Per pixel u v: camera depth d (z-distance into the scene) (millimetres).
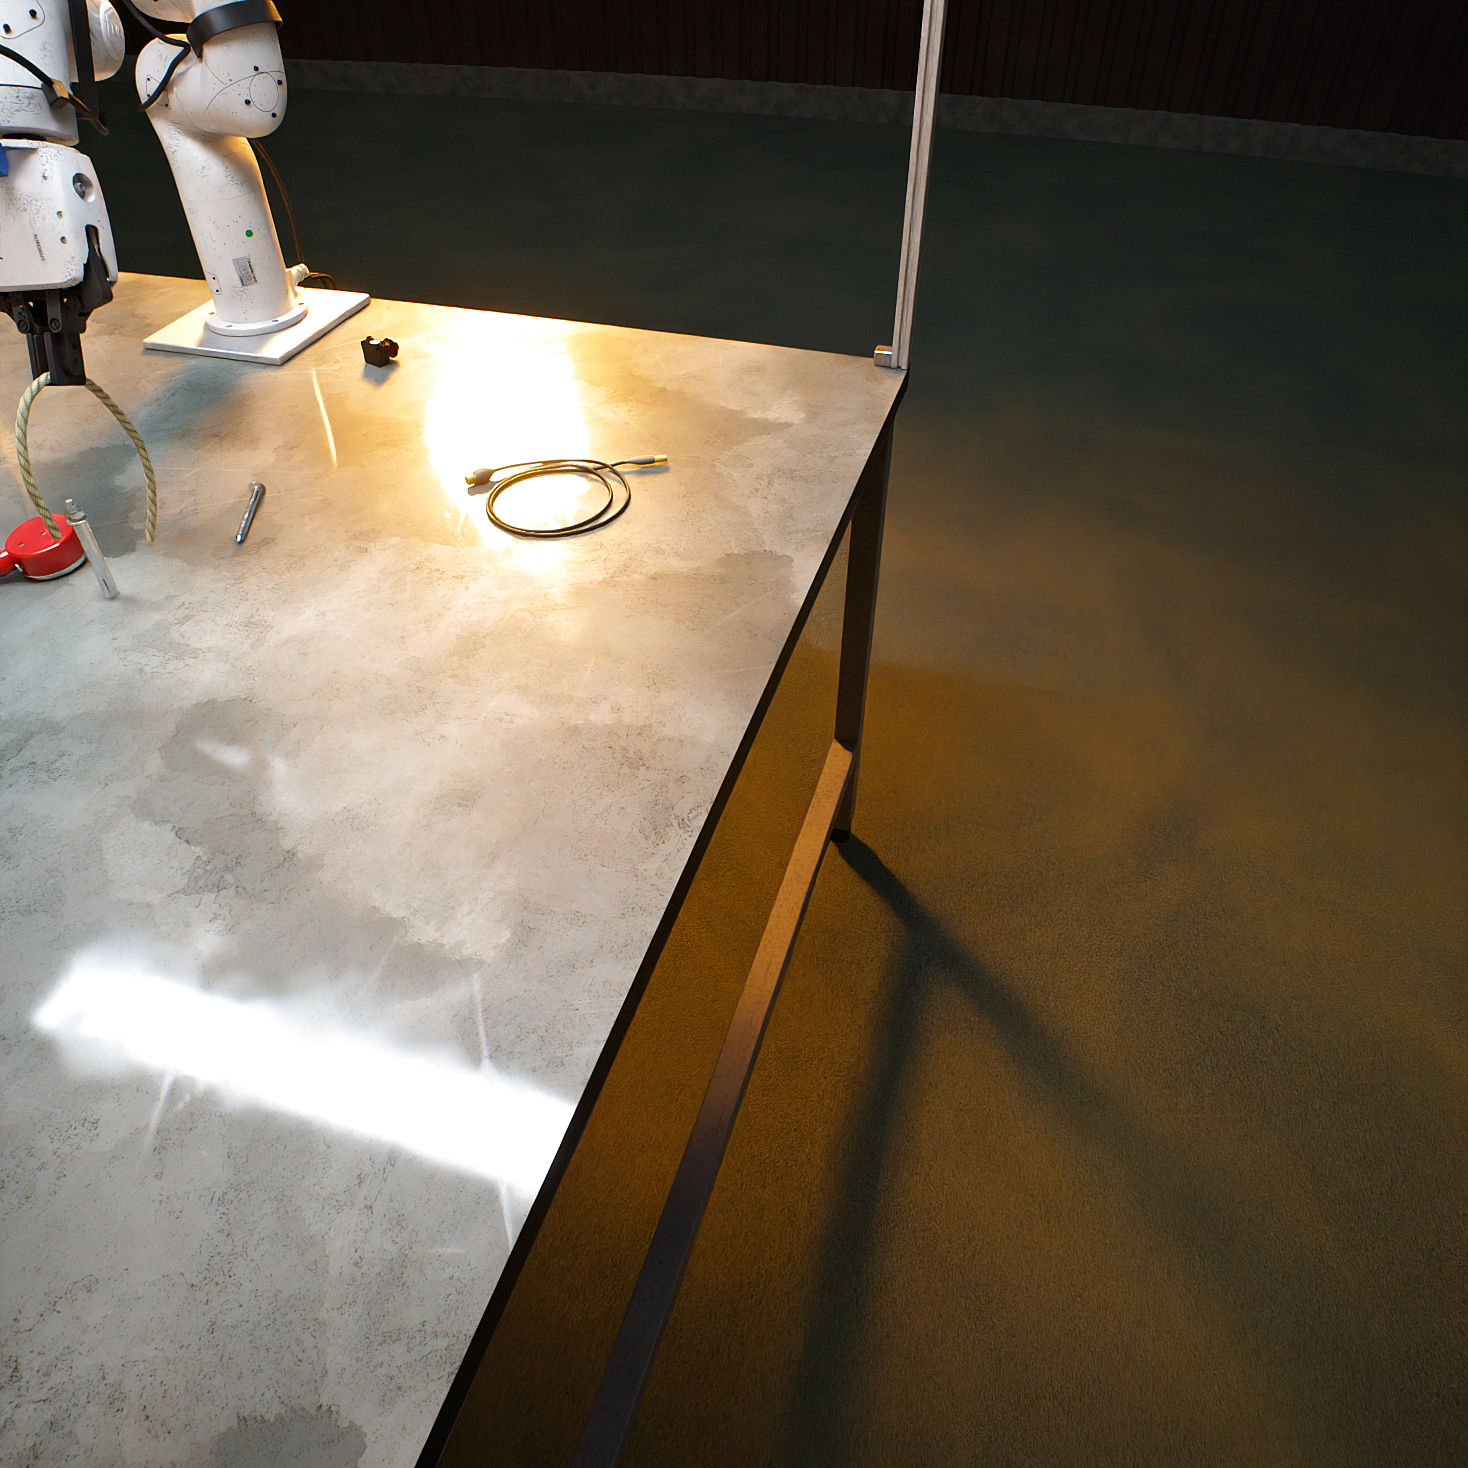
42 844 710
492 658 850
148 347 1294
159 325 1351
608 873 690
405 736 785
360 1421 462
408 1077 585
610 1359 991
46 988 627
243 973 635
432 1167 548
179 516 1011
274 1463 450
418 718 799
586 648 858
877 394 1181
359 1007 618
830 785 1535
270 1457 451
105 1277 506
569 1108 572
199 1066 590
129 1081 583
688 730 787
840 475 1053
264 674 838
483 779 752
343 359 1263
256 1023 610
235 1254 515
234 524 999
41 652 861
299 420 1151
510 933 656
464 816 727
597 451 1092
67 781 753
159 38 1068
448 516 1004
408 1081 583
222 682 831
